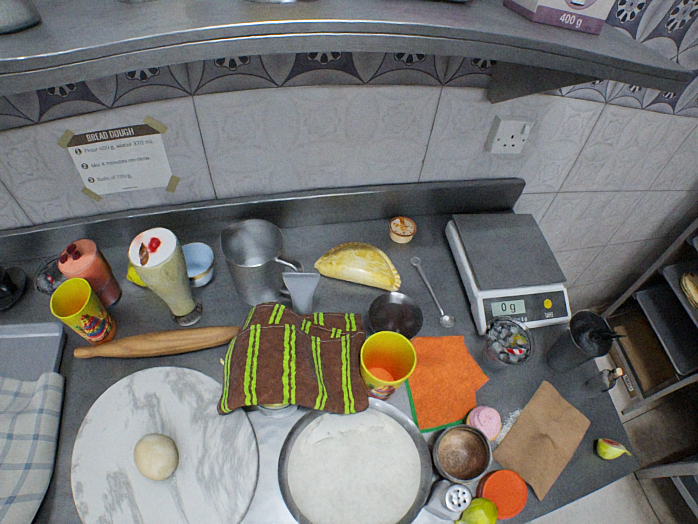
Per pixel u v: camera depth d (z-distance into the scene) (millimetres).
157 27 259
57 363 563
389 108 664
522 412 594
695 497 1028
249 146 673
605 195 1008
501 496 483
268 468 520
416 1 341
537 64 331
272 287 661
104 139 579
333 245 800
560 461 537
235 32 264
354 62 578
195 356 622
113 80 502
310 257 776
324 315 639
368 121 680
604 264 1404
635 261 1467
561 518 1165
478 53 316
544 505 494
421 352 656
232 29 262
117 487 441
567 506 1193
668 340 1242
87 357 573
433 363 633
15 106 478
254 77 565
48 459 461
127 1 316
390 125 696
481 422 533
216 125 621
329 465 523
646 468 1215
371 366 626
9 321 613
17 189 600
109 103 531
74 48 236
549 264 724
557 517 1168
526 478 509
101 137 574
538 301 694
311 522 462
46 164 580
